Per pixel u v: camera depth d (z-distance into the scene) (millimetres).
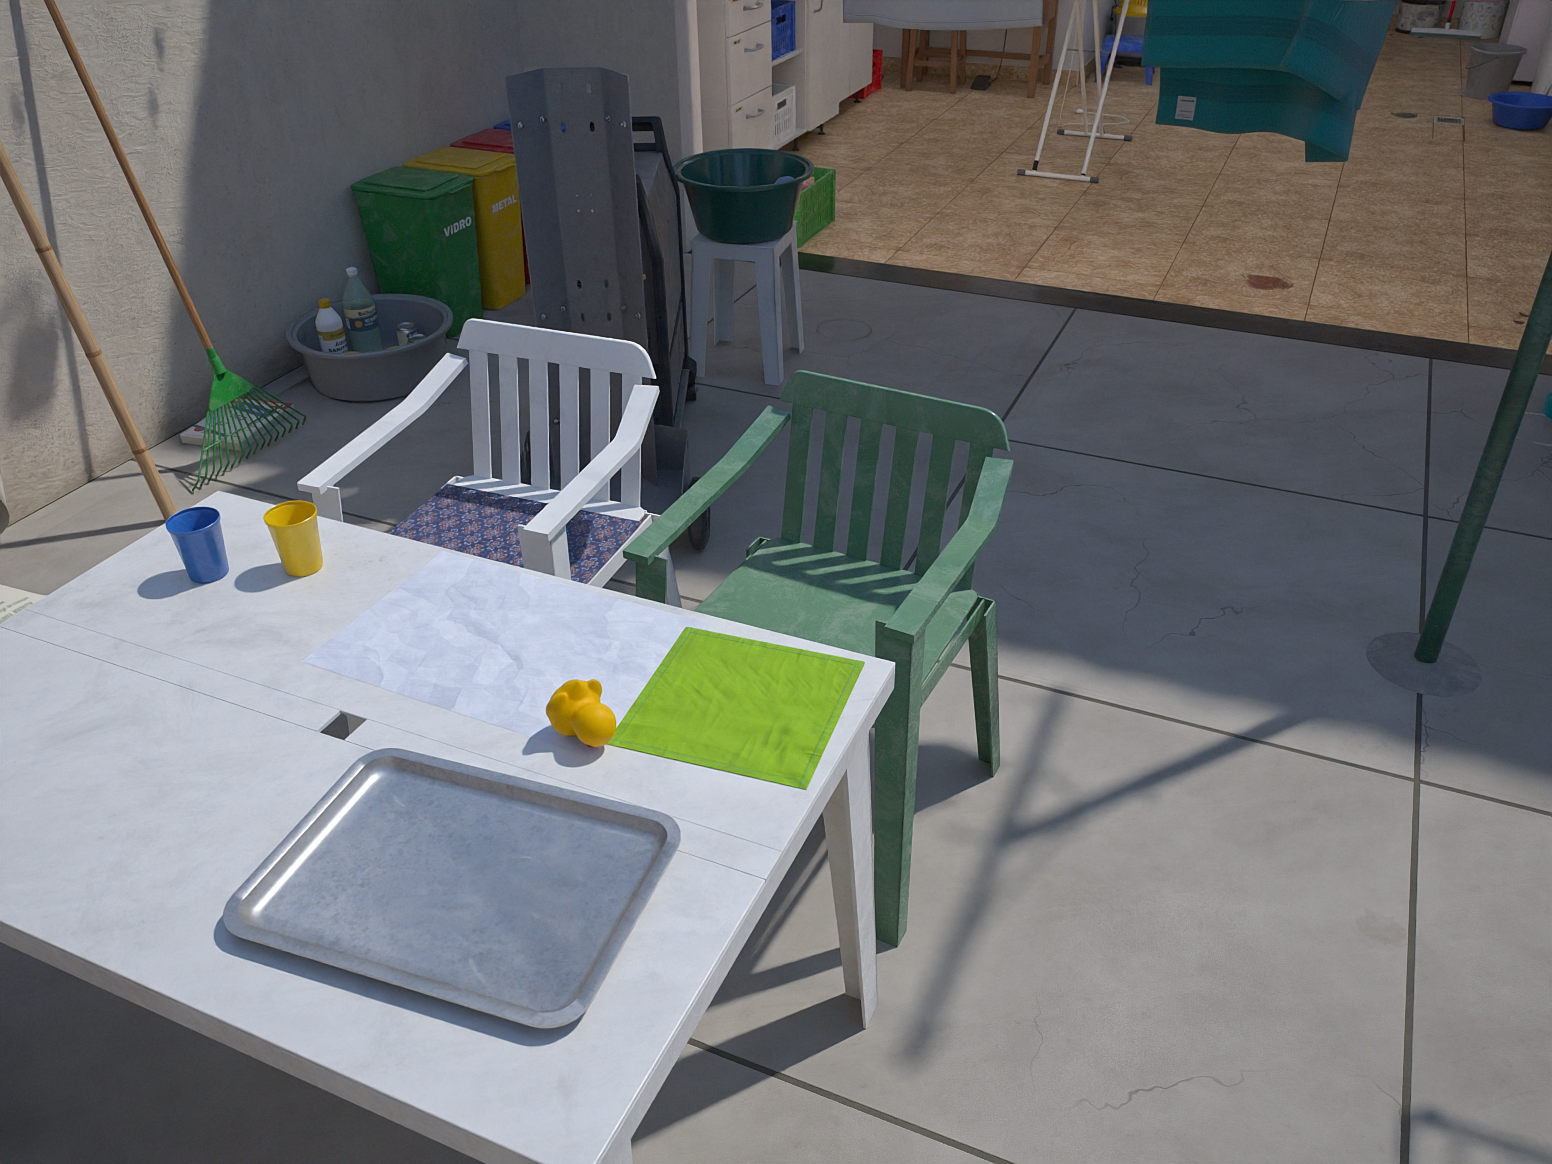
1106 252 5093
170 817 1453
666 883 1358
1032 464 3610
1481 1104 1905
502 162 4451
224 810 1461
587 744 1517
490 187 4415
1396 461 3594
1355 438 3715
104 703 1630
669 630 1746
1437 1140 1858
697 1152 1858
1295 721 2652
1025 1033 2021
